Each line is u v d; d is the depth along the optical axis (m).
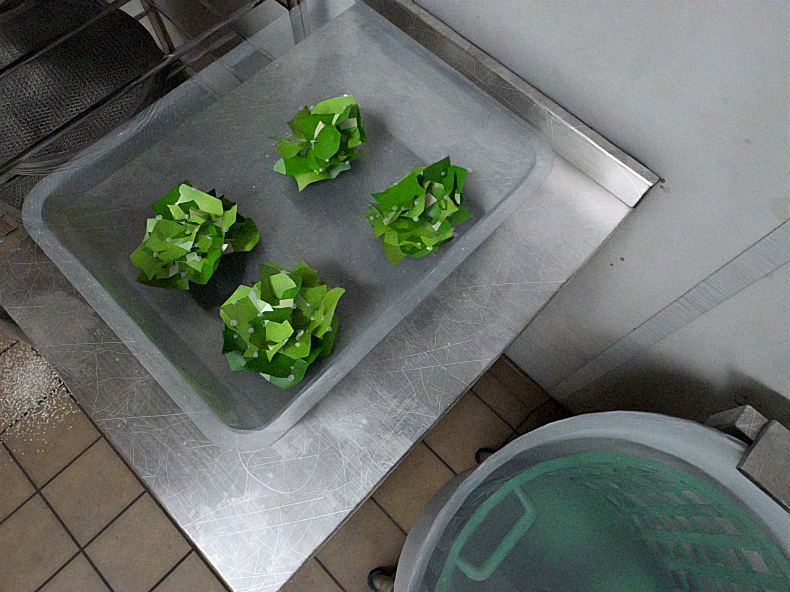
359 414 0.431
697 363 0.648
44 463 1.131
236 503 0.404
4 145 0.721
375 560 1.073
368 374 0.443
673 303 0.600
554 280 0.478
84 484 1.117
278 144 0.481
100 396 0.433
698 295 0.562
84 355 0.445
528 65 0.519
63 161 0.713
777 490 0.451
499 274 0.479
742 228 0.469
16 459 1.133
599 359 0.814
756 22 0.351
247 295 0.409
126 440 0.420
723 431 0.502
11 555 1.066
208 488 0.408
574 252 0.489
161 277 0.438
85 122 0.731
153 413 0.428
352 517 1.102
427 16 0.541
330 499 0.407
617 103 0.474
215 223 0.444
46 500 1.104
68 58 0.772
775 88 0.370
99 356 0.445
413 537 0.656
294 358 0.407
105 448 1.145
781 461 0.459
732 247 0.491
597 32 0.440
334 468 0.415
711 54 0.386
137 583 1.051
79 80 0.766
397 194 0.442
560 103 0.522
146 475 0.411
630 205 0.505
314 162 0.468
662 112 0.447
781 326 0.513
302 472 0.414
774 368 0.558
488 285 0.475
